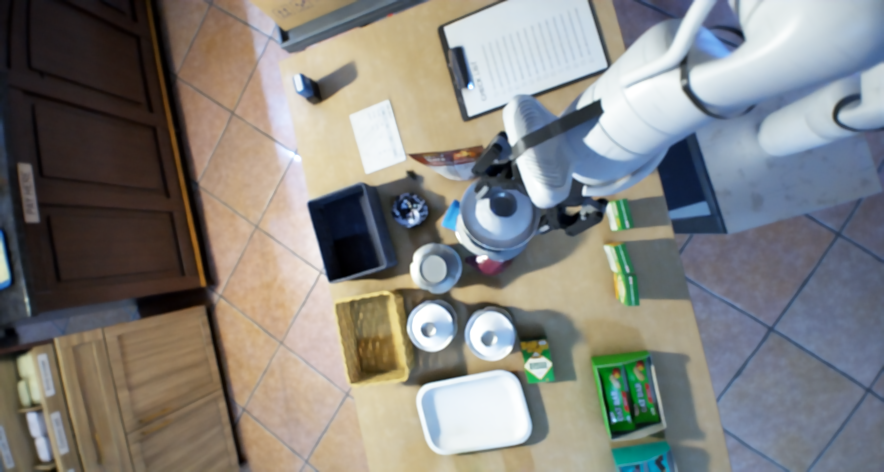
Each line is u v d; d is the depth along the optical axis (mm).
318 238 842
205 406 1862
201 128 2066
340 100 895
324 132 906
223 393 2038
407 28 855
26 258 1235
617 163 272
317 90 895
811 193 729
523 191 384
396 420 877
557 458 796
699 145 774
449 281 772
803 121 616
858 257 1399
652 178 746
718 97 194
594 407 778
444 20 836
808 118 603
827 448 1429
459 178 794
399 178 865
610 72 250
